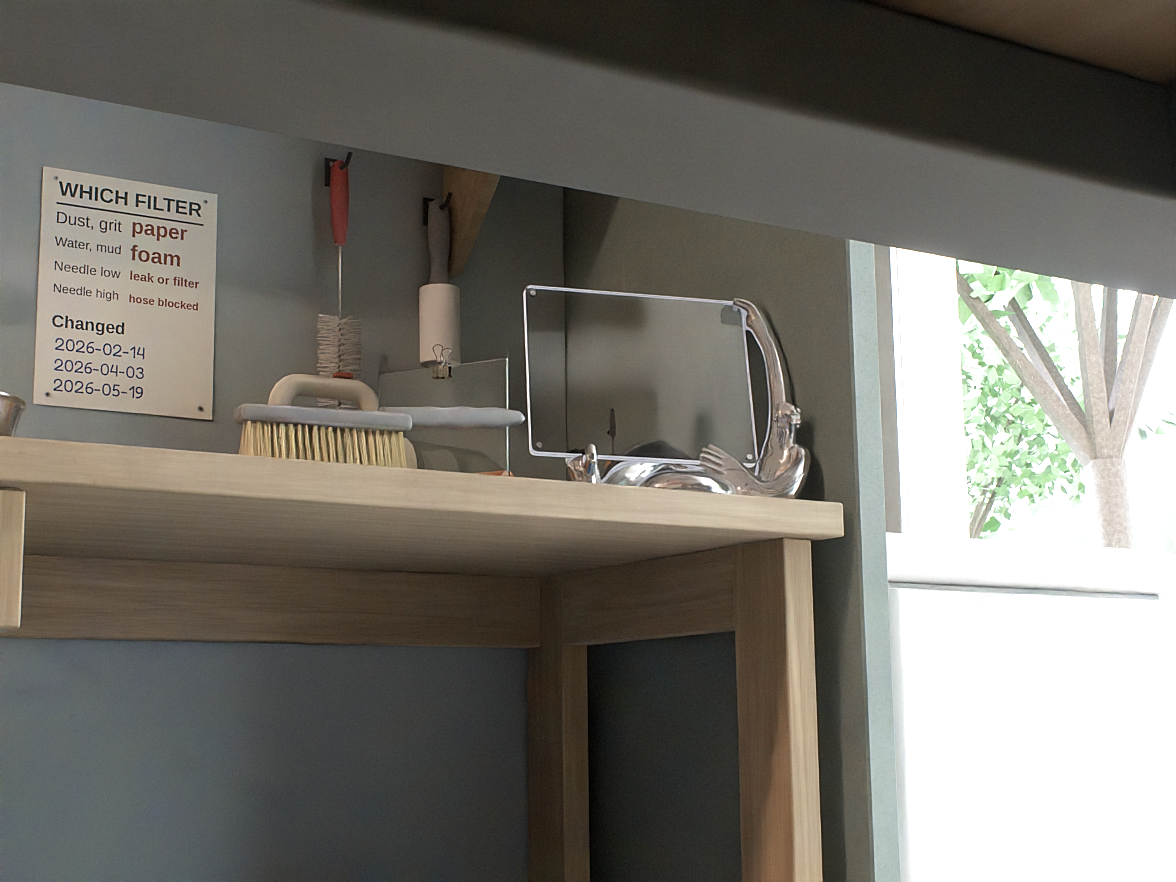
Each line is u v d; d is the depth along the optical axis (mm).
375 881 2063
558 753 2121
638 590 1998
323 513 1550
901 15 275
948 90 277
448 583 2120
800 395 1887
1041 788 2023
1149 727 2138
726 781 1946
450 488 1543
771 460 1852
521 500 1581
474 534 1723
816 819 1745
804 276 1897
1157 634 2171
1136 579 2166
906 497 4256
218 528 1649
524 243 2314
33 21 223
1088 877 2042
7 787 1854
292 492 1461
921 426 4330
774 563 1786
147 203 2035
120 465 1386
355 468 1496
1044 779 2028
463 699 2162
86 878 1883
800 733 1750
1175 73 304
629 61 244
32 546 1781
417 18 226
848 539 1800
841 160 281
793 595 1772
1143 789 2115
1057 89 292
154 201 2040
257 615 1982
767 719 1775
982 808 1969
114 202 2013
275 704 2029
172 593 1933
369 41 231
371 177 2204
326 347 2094
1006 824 1985
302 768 2035
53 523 1597
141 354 2003
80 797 1893
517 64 240
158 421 2005
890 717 1771
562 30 238
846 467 1811
